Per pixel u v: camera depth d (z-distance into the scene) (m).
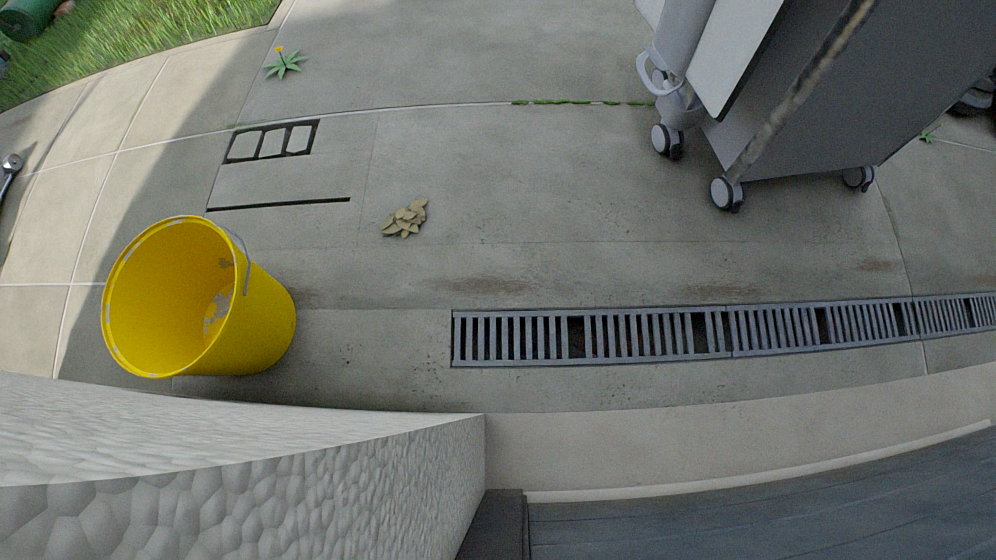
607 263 0.815
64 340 0.780
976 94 0.864
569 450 0.702
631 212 0.851
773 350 0.748
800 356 0.741
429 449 0.283
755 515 0.465
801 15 0.441
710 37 0.523
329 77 1.011
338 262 0.829
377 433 0.208
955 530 0.245
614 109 0.944
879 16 0.345
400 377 0.751
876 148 0.700
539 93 0.964
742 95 0.644
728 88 0.531
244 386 0.747
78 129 1.034
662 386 0.734
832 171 0.883
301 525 0.105
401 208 0.847
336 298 0.804
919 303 0.770
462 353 0.858
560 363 0.755
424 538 0.244
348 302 0.801
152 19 1.216
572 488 0.679
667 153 0.899
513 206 0.861
